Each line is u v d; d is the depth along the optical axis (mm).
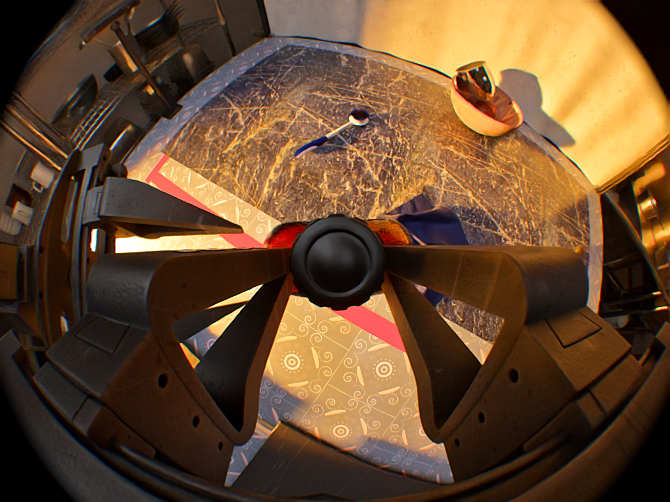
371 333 331
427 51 473
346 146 424
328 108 459
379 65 518
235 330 60
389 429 285
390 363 317
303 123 447
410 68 518
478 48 366
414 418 289
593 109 251
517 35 256
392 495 223
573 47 167
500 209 381
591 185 407
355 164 411
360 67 514
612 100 176
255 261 55
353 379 312
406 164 410
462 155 417
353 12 447
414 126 440
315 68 517
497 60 360
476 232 369
